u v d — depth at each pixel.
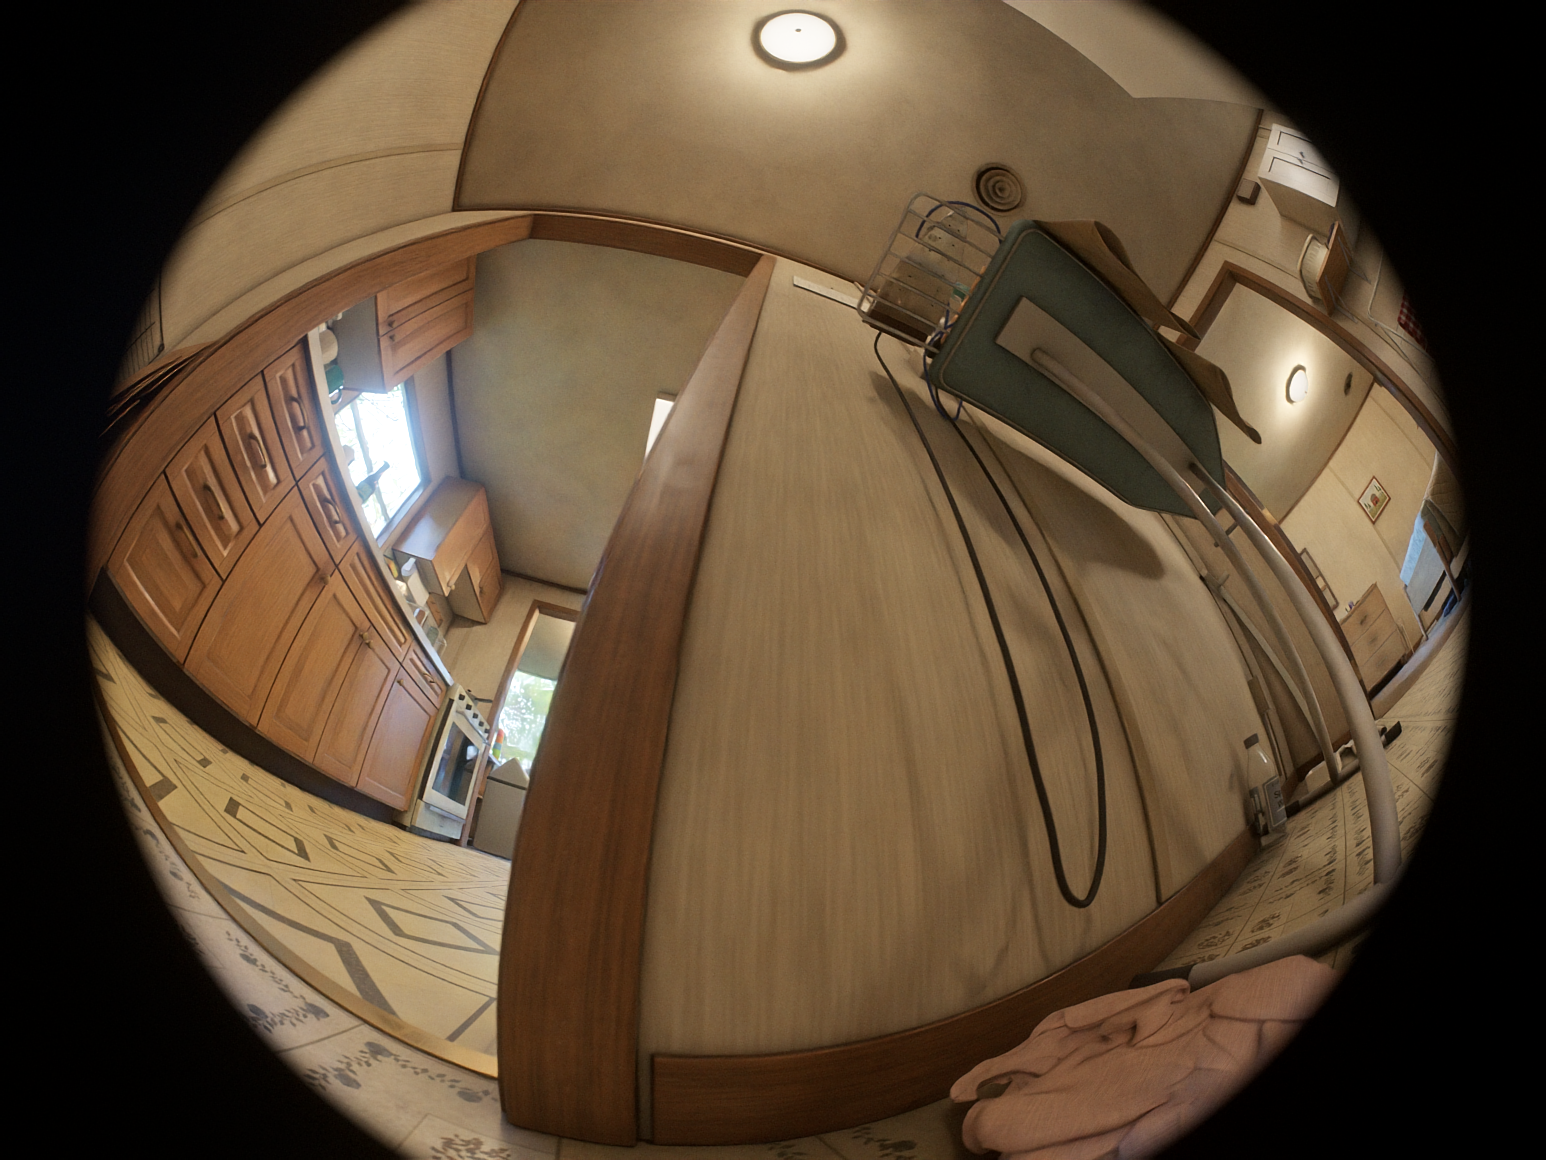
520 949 0.101
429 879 0.526
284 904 0.086
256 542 0.482
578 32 0.489
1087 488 0.822
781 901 0.161
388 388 1.115
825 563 0.315
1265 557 0.288
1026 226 0.420
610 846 0.145
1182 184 0.729
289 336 0.367
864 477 0.419
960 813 0.219
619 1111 0.060
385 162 0.507
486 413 2.130
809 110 0.989
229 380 0.235
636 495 0.276
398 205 0.763
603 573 0.228
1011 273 0.488
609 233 1.247
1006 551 0.438
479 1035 0.100
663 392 2.116
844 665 0.262
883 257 0.509
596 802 0.154
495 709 2.556
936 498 0.450
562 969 0.102
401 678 1.356
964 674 0.293
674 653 0.214
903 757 0.233
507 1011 0.079
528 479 2.543
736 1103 0.079
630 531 0.254
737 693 0.225
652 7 0.449
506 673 2.753
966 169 1.126
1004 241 0.455
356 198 0.514
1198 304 1.140
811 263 1.569
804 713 0.231
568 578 3.331
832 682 0.251
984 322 0.562
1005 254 0.465
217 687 0.331
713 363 0.454
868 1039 0.116
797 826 0.188
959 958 0.156
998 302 0.531
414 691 1.479
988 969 0.153
